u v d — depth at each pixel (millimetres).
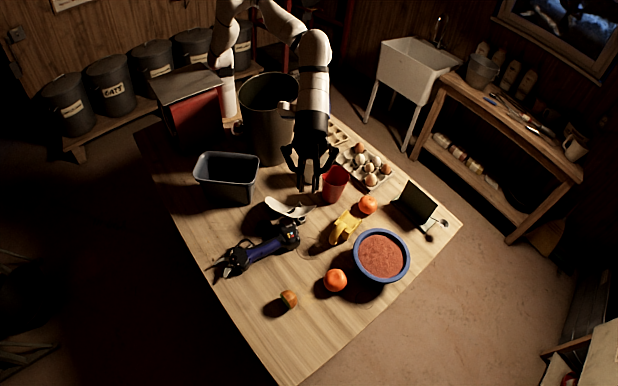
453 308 1613
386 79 2227
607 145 1376
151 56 1990
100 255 1613
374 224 969
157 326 1398
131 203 1905
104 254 1623
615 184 1407
